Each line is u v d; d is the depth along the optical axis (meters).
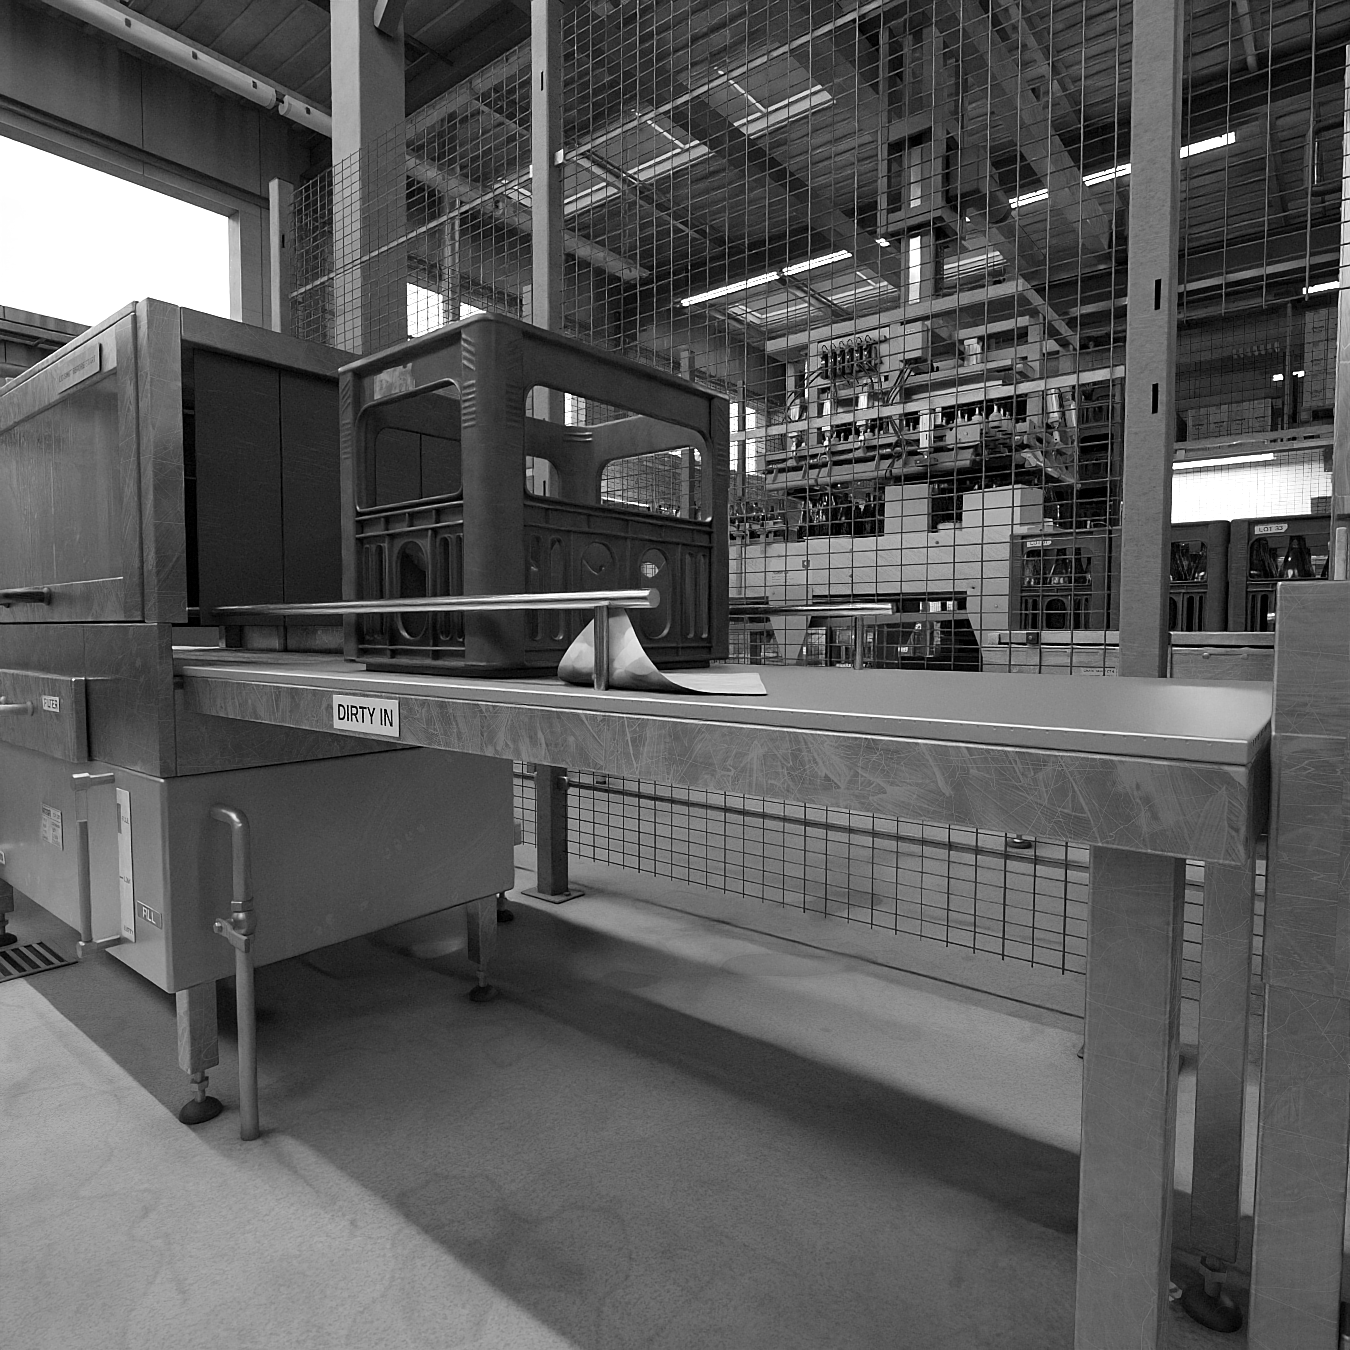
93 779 1.191
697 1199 1.017
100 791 1.251
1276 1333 0.507
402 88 2.928
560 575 0.896
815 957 1.773
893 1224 0.973
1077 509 5.649
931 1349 0.802
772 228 10.253
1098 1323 0.442
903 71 4.759
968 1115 1.193
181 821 1.125
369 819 1.344
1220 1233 0.821
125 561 1.141
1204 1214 0.829
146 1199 1.011
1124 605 1.303
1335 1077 0.485
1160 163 1.248
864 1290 0.875
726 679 0.821
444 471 1.454
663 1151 1.111
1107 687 0.731
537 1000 1.565
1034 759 0.442
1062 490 5.713
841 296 12.616
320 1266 0.906
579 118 8.033
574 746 0.657
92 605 1.232
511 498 0.833
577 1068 1.322
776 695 0.639
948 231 4.744
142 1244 0.936
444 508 0.876
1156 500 1.270
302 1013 1.508
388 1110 1.204
